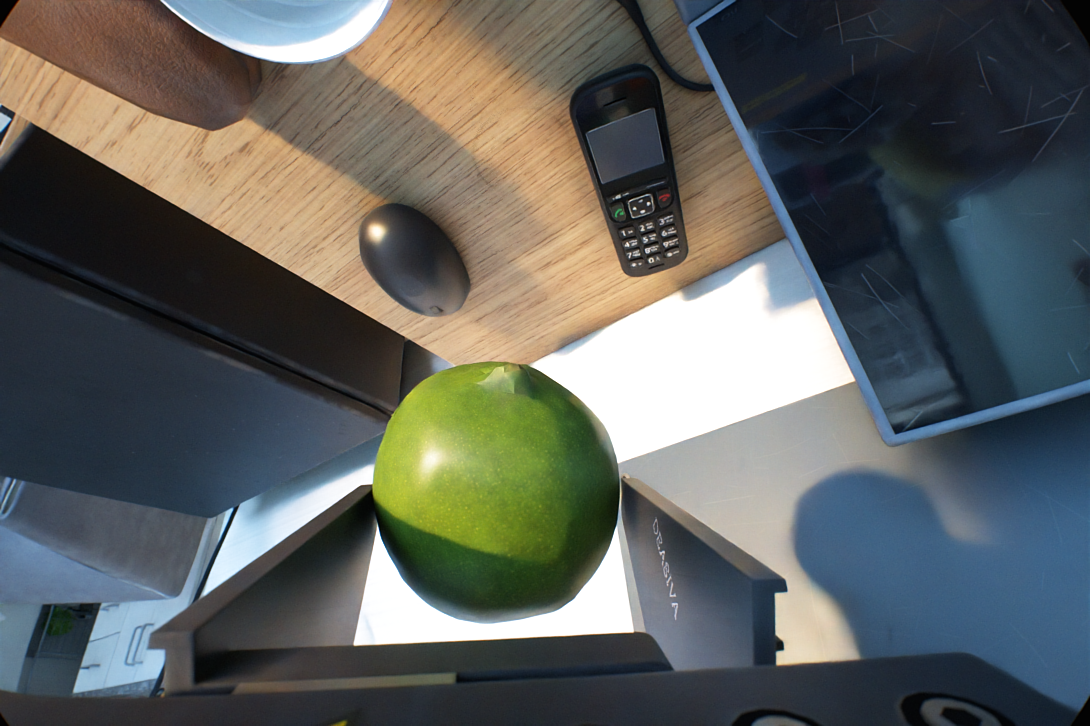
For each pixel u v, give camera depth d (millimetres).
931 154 186
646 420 406
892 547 268
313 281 393
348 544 105
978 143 179
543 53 268
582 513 109
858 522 282
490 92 283
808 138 209
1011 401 164
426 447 107
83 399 430
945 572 251
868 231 193
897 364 182
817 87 211
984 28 183
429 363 626
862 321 190
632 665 55
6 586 1250
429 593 112
